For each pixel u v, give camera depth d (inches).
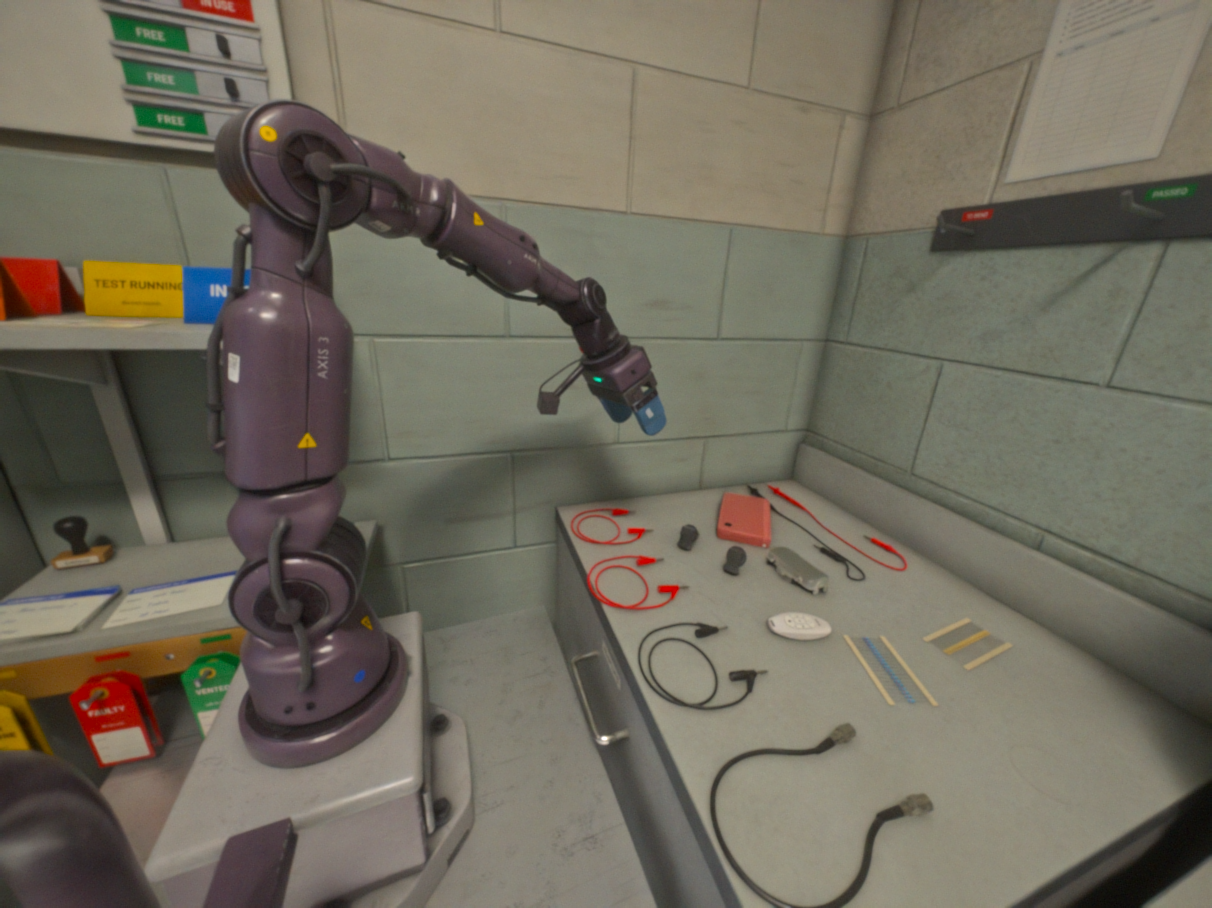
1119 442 21.21
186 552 25.03
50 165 20.01
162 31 19.32
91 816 6.26
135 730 19.67
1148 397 20.22
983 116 25.59
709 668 20.09
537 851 17.91
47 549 24.63
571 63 25.20
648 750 18.67
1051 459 23.70
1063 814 15.00
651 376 22.41
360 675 14.74
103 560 23.64
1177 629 19.23
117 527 25.37
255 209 10.99
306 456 12.52
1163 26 19.03
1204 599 19.07
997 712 18.64
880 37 30.57
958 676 20.34
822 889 12.79
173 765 20.32
